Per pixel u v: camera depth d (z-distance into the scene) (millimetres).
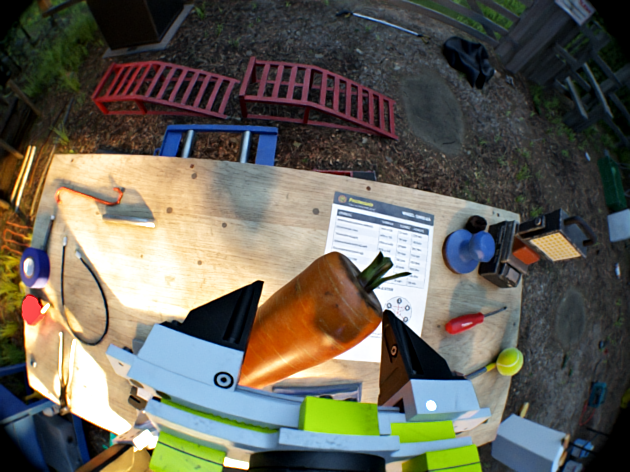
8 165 1078
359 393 434
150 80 1395
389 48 1677
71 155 452
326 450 71
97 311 402
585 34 993
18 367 693
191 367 93
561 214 305
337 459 69
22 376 870
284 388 420
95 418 347
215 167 488
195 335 109
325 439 73
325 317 144
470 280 506
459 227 526
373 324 150
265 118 1419
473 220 497
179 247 451
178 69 1309
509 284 455
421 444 83
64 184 437
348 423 80
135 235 443
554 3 966
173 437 81
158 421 73
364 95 1533
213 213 471
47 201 423
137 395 359
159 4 1215
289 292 161
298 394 420
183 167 480
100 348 388
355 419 82
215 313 126
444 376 122
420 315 478
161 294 430
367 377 445
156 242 447
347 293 144
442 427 99
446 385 114
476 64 1650
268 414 85
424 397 106
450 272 503
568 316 1445
